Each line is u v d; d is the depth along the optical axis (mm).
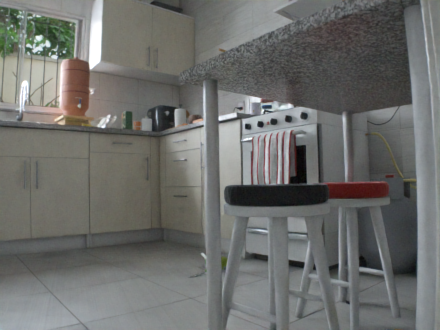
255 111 2550
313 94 1075
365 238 1743
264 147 1971
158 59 3329
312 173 1797
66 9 3070
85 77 2882
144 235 2950
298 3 2285
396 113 2025
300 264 1932
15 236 2256
